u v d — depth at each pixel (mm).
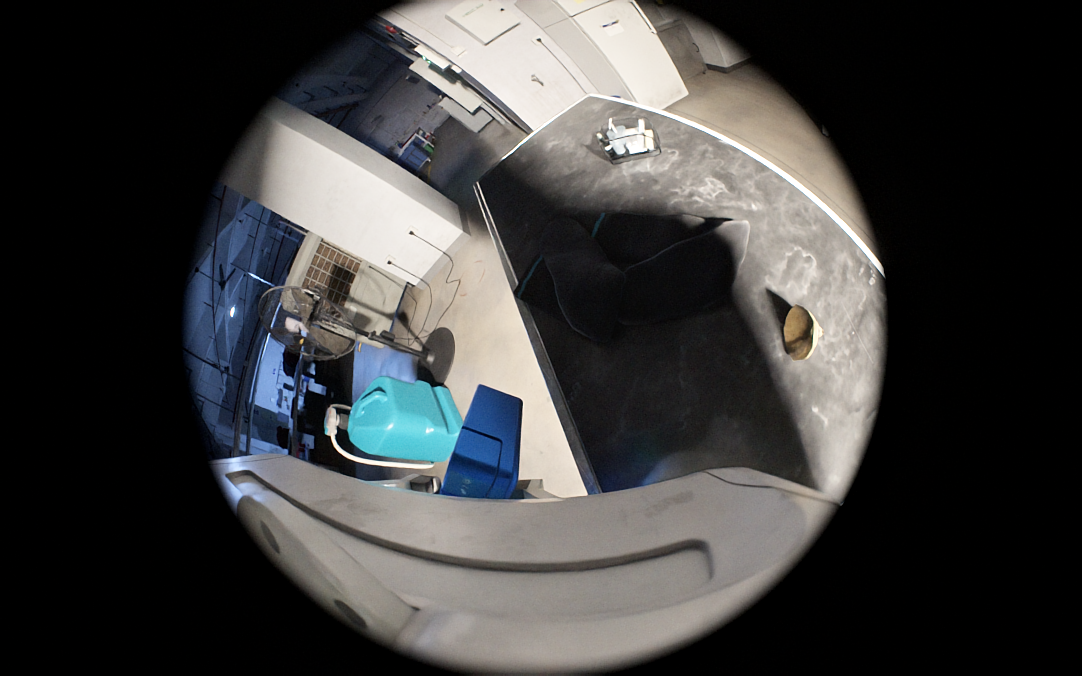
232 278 4356
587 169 391
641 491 64
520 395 1499
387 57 4747
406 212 2044
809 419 125
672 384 223
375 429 1277
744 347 189
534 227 417
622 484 216
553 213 401
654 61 1107
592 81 1636
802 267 159
